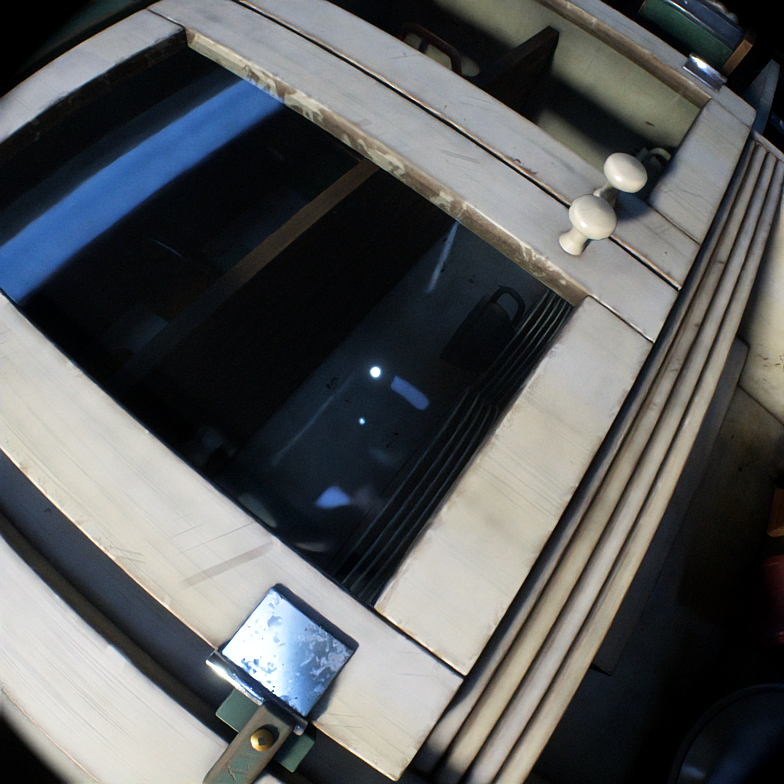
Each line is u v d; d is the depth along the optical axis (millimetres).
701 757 400
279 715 161
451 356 474
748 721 391
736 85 1019
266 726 158
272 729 158
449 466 283
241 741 155
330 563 432
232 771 150
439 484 282
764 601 404
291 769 163
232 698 168
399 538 269
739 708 399
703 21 755
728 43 711
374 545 260
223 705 166
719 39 706
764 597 407
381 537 260
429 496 274
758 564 441
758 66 1359
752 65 1110
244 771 151
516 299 452
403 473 474
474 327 451
